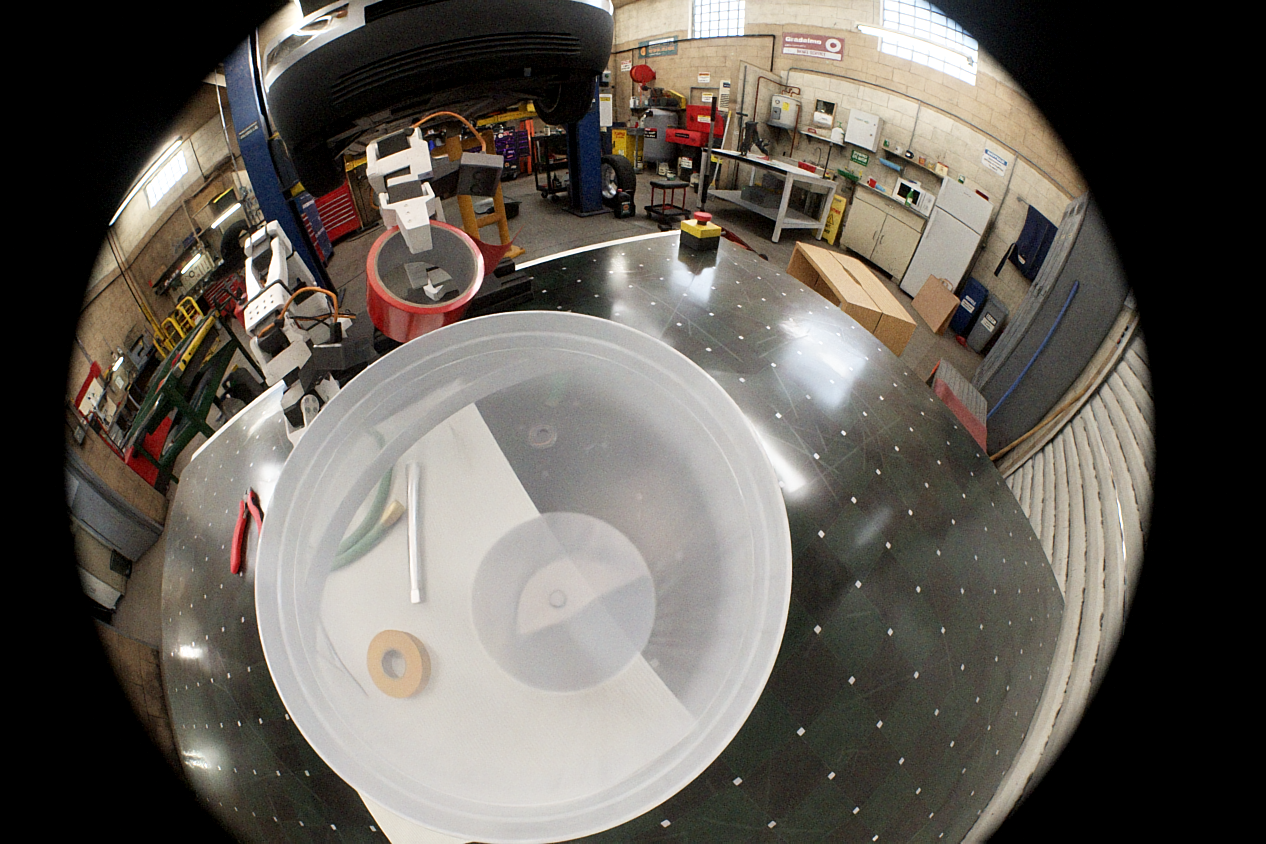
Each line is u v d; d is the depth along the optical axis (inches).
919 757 4.74
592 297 20.25
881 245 91.02
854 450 13.21
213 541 9.83
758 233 107.86
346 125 30.66
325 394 10.26
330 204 124.82
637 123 163.23
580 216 112.77
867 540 10.67
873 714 6.65
